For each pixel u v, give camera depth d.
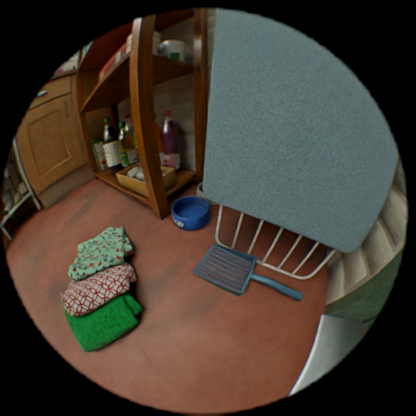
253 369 0.108
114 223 0.412
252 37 0.069
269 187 0.199
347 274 0.155
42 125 0.237
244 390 0.068
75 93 0.320
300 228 0.194
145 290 0.248
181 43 0.184
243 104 0.156
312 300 0.200
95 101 0.343
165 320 0.200
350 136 0.085
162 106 0.491
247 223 0.417
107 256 0.253
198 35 0.164
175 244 0.355
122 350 0.126
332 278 0.207
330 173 0.131
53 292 0.162
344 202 0.129
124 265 0.272
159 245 0.351
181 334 0.179
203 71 0.283
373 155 0.066
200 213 0.447
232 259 0.314
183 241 0.364
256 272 0.286
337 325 0.117
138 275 0.276
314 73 0.067
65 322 0.117
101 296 0.167
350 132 0.082
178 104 0.451
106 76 0.176
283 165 0.171
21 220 0.363
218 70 0.138
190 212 0.451
